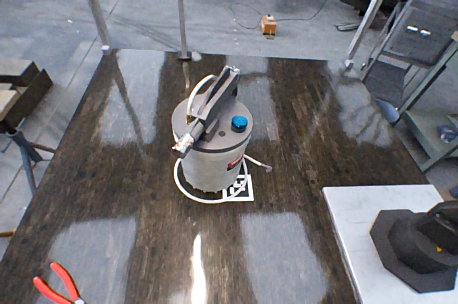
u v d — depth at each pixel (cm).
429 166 173.4
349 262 57.3
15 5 277.4
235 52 265.2
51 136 167.2
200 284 52.3
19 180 144.4
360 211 66.2
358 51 299.1
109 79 92.4
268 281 54.1
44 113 179.7
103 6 300.1
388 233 62.0
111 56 102.0
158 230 58.6
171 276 52.6
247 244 58.8
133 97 87.5
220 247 57.6
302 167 75.7
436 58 178.3
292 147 80.6
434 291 54.3
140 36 264.5
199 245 57.4
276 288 53.4
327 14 364.8
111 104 84.0
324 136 85.6
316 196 69.6
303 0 391.5
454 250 51.8
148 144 74.7
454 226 50.3
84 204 60.6
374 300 52.6
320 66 115.7
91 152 70.6
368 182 74.8
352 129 89.6
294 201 67.7
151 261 54.1
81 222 57.8
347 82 109.4
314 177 73.7
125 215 60.0
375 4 98.4
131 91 89.4
